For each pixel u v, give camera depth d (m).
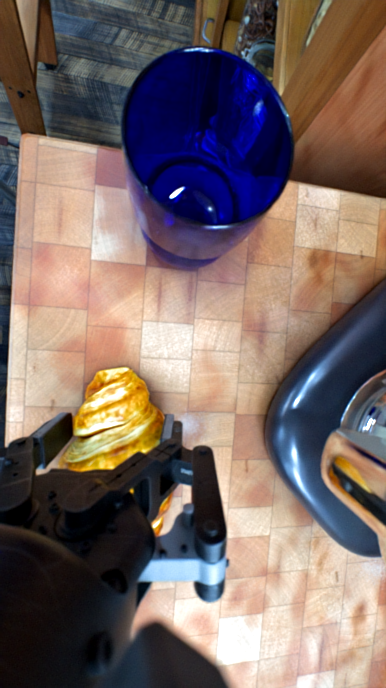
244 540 0.230
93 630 0.054
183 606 0.223
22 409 0.195
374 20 0.131
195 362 0.215
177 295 0.211
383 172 0.249
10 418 0.194
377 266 0.240
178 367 0.213
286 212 0.223
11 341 0.193
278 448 0.201
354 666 0.256
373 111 0.184
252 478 0.229
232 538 0.228
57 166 0.192
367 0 0.124
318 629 0.247
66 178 0.193
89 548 0.080
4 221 0.997
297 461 0.198
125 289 0.204
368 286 0.240
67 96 1.014
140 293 0.206
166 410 0.213
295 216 0.225
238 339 0.221
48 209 0.192
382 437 0.130
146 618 0.218
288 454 0.198
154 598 0.218
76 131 1.025
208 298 0.215
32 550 0.057
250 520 0.230
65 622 0.051
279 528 0.235
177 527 0.096
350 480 0.090
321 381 0.199
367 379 0.204
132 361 0.207
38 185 0.190
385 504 0.076
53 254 0.194
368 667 0.259
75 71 1.015
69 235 0.195
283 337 0.228
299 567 0.240
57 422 0.164
